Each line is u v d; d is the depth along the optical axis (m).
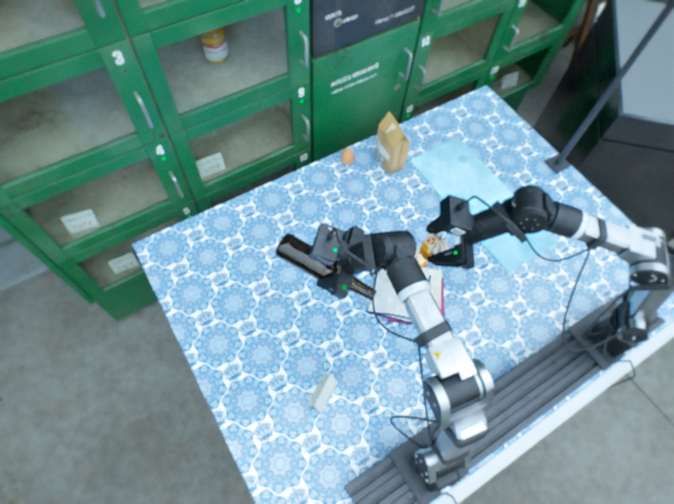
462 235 0.872
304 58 1.293
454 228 0.850
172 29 1.014
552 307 1.279
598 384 1.185
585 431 1.817
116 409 1.772
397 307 1.233
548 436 1.801
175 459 1.699
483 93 1.674
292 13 1.155
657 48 1.758
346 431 1.099
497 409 1.101
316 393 1.107
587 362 1.167
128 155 1.213
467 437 0.713
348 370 1.168
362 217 1.392
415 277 0.753
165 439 1.730
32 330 1.904
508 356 1.206
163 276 1.268
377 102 1.644
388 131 1.377
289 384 1.145
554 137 2.201
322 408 1.111
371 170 1.480
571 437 1.804
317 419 1.108
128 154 1.210
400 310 1.230
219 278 1.273
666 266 0.841
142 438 1.728
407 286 0.750
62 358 1.855
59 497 1.624
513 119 1.619
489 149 1.547
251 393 1.130
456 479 0.942
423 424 1.115
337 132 1.650
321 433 1.094
